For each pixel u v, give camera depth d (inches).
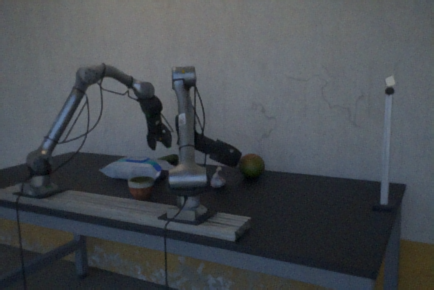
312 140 72.69
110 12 88.19
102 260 101.47
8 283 81.10
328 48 68.97
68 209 55.87
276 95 74.35
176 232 48.13
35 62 100.82
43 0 96.30
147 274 95.53
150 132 71.50
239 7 74.89
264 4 72.71
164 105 85.82
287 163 75.50
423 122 64.36
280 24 71.98
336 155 71.22
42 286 95.86
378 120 67.25
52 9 95.50
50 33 97.02
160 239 49.63
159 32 83.46
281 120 74.68
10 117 108.26
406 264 68.96
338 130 70.37
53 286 95.73
